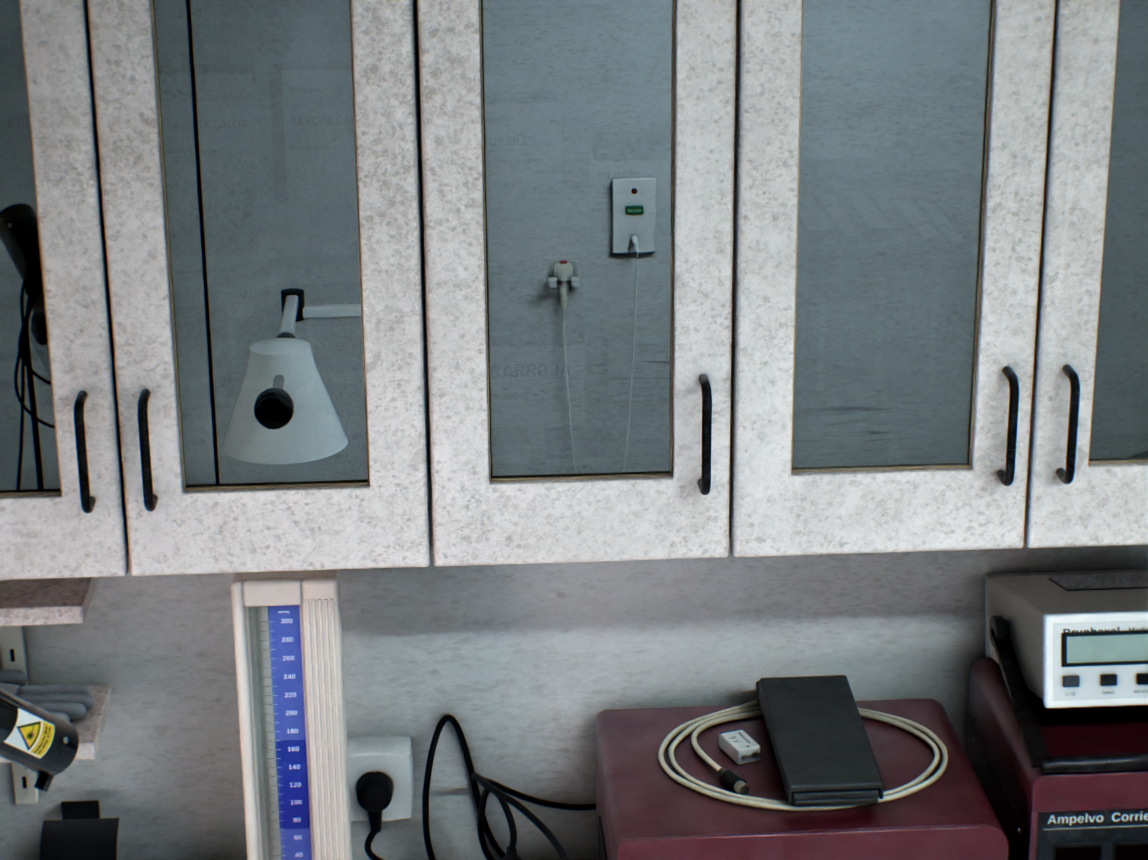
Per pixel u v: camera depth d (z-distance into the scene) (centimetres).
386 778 251.3
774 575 251.6
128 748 253.4
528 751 256.6
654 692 255.2
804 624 253.7
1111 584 243.0
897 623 254.4
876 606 253.6
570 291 231.3
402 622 250.6
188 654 250.3
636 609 251.9
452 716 253.0
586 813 259.5
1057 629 227.6
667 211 213.8
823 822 227.8
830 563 251.6
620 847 225.0
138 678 250.8
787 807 229.9
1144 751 232.4
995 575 252.0
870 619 254.0
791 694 244.3
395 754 251.1
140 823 256.5
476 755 256.4
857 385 222.0
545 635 252.2
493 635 251.8
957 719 258.7
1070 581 246.1
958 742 244.9
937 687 257.2
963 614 254.5
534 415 226.5
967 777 236.5
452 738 255.5
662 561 250.2
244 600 230.8
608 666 253.9
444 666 252.6
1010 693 235.9
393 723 254.5
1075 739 235.0
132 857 257.8
